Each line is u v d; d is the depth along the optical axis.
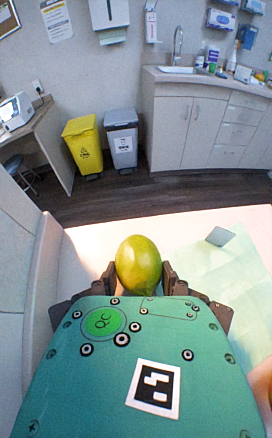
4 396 0.072
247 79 0.584
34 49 0.646
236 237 0.189
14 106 0.695
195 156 1.165
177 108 0.813
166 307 0.077
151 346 0.052
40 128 0.876
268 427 0.069
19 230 0.141
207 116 0.844
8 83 0.788
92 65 0.855
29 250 0.156
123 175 1.491
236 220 0.202
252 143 0.989
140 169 1.508
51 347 0.053
